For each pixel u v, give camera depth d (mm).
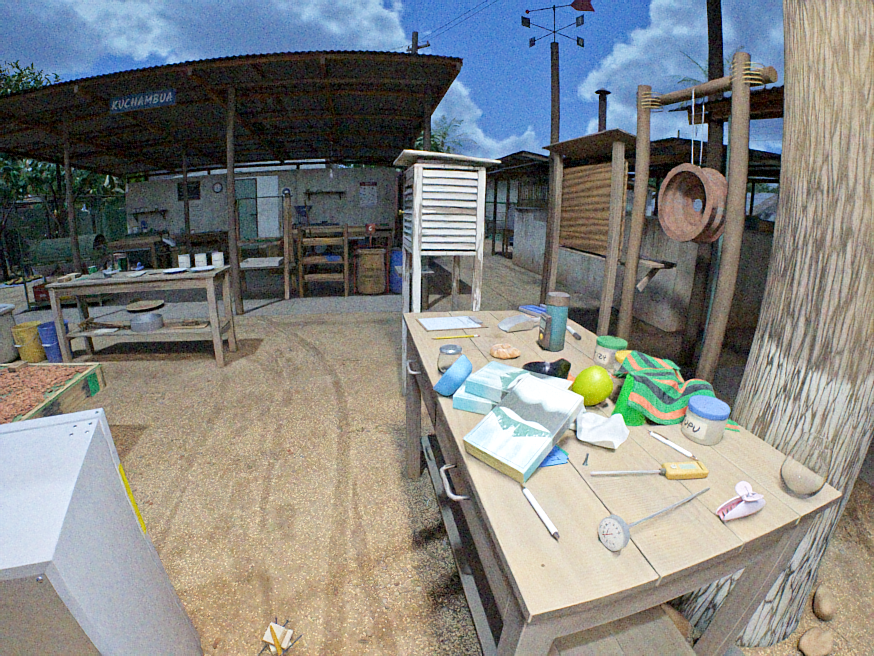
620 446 750
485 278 7242
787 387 839
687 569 446
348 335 3956
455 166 1898
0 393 1356
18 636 319
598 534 526
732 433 764
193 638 869
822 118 670
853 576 1001
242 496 1659
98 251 4900
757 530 481
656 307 4492
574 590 433
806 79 688
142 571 668
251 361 3227
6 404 1261
